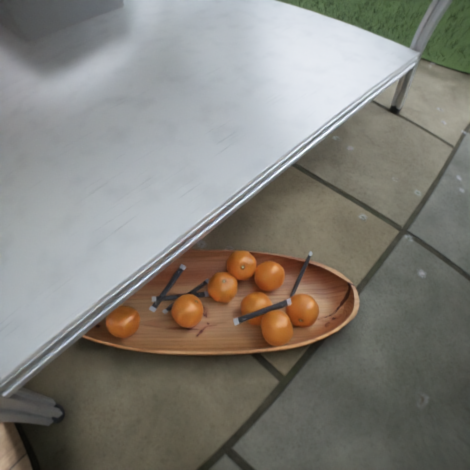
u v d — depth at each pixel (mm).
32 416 421
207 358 566
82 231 448
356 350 570
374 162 862
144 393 532
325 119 596
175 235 442
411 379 532
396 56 784
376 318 605
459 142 936
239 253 607
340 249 698
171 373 552
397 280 652
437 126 975
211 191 490
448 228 729
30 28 869
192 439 489
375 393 524
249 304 560
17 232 448
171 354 536
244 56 748
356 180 822
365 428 489
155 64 731
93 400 522
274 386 538
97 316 409
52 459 462
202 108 620
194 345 562
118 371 553
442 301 620
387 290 639
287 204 776
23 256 424
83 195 488
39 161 537
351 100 636
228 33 834
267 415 511
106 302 403
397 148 899
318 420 503
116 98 646
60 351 387
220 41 802
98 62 753
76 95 661
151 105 628
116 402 522
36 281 401
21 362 339
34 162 537
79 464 458
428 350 562
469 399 507
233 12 944
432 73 1209
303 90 656
